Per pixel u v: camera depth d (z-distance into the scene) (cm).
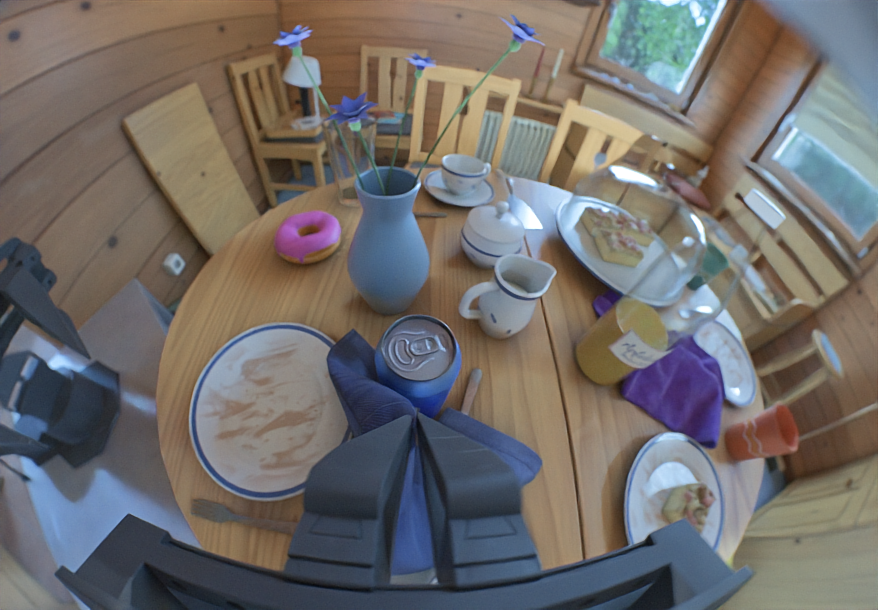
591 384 32.3
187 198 76.3
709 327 41.3
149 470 25.1
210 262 34.2
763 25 69.5
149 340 36.7
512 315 29.3
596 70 132.9
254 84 97.9
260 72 98.6
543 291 27.1
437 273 39.3
